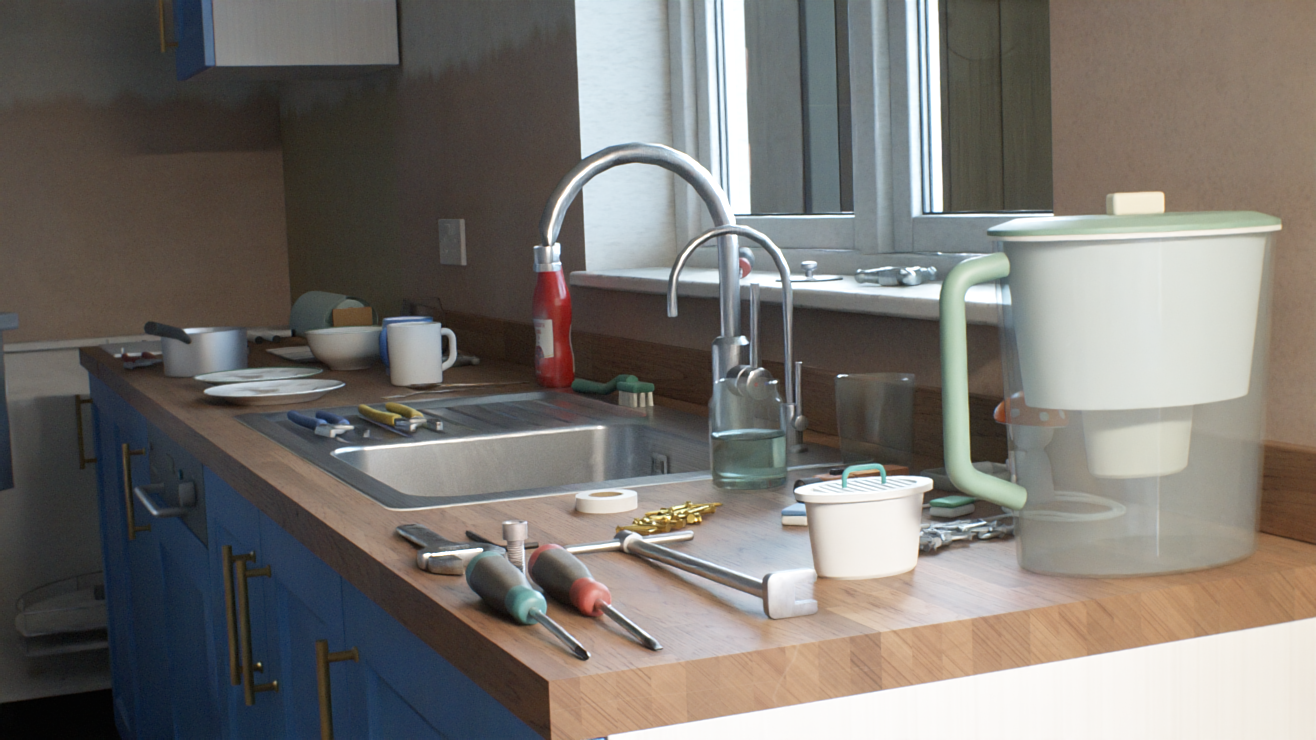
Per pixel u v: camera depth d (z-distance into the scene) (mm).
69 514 4615
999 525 1383
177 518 2581
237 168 4743
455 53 3247
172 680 2824
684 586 1241
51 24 4528
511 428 2119
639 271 2604
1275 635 1218
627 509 1548
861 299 1870
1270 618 1215
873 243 2196
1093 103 1529
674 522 1446
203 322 4741
